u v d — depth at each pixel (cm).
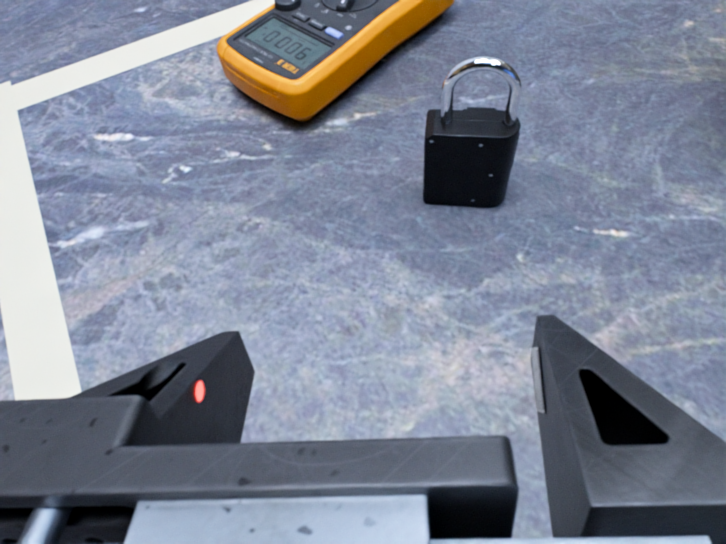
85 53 42.3
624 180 32.0
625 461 9.5
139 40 42.7
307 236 31.4
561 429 10.7
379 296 28.9
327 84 34.4
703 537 6.9
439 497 7.2
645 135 33.8
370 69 39.0
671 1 40.8
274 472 7.4
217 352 11.8
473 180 29.7
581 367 11.2
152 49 42.0
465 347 27.0
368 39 35.5
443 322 27.9
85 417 8.4
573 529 10.3
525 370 26.2
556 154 33.4
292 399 26.2
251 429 25.6
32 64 42.0
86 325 29.2
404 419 25.3
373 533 6.9
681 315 27.2
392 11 36.4
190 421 10.2
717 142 33.1
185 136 36.5
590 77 36.9
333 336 27.8
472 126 27.4
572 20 40.4
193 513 7.3
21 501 7.7
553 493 11.8
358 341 27.6
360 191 32.9
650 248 29.4
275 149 35.3
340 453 7.5
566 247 29.8
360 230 31.3
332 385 26.4
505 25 40.6
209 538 7.0
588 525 9.5
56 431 8.2
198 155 35.5
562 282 28.6
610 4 41.1
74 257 31.7
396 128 35.6
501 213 31.3
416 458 7.3
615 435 11.3
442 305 28.4
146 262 31.2
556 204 31.4
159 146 36.2
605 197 31.4
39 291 30.5
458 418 25.2
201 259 31.0
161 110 38.1
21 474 7.8
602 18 40.3
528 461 24.0
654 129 34.0
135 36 43.1
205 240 31.7
